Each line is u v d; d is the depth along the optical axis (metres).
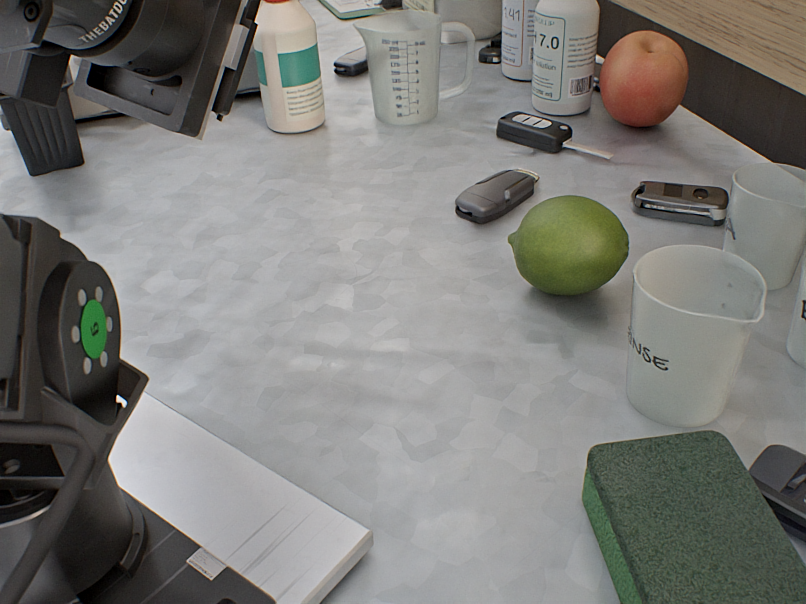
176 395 0.429
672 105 0.662
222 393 0.428
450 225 0.567
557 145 0.654
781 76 0.604
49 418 0.244
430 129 0.713
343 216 0.586
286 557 0.320
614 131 0.690
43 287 0.247
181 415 0.394
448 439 0.391
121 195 0.636
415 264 0.526
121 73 0.414
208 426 0.408
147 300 0.507
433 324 0.470
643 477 0.323
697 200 0.548
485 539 0.340
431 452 0.385
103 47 0.340
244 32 0.401
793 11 0.576
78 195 0.640
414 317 0.477
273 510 0.341
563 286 0.460
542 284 0.466
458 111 0.745
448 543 0.340
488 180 0.590
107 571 0.295
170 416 0.394
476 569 0.328
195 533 0.332
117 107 0.401
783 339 0.441
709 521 0.302
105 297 0.277
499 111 0.740
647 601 0.277
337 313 0.485
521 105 0.750
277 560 0.319
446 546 0.338
